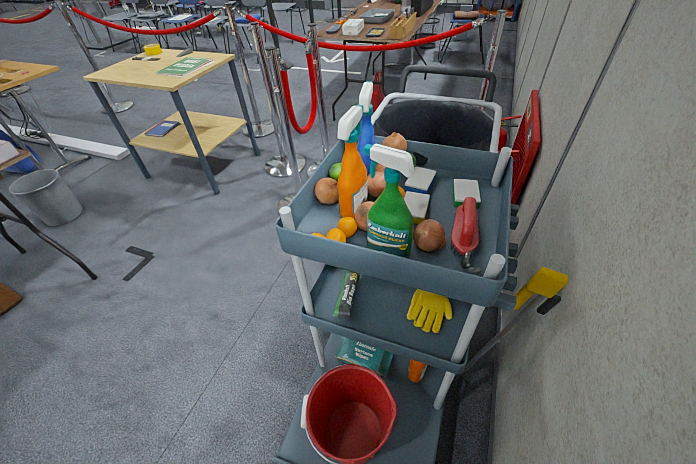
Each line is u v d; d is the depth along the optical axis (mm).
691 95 522
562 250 933
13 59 5174
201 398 1387
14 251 2075
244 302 1721
